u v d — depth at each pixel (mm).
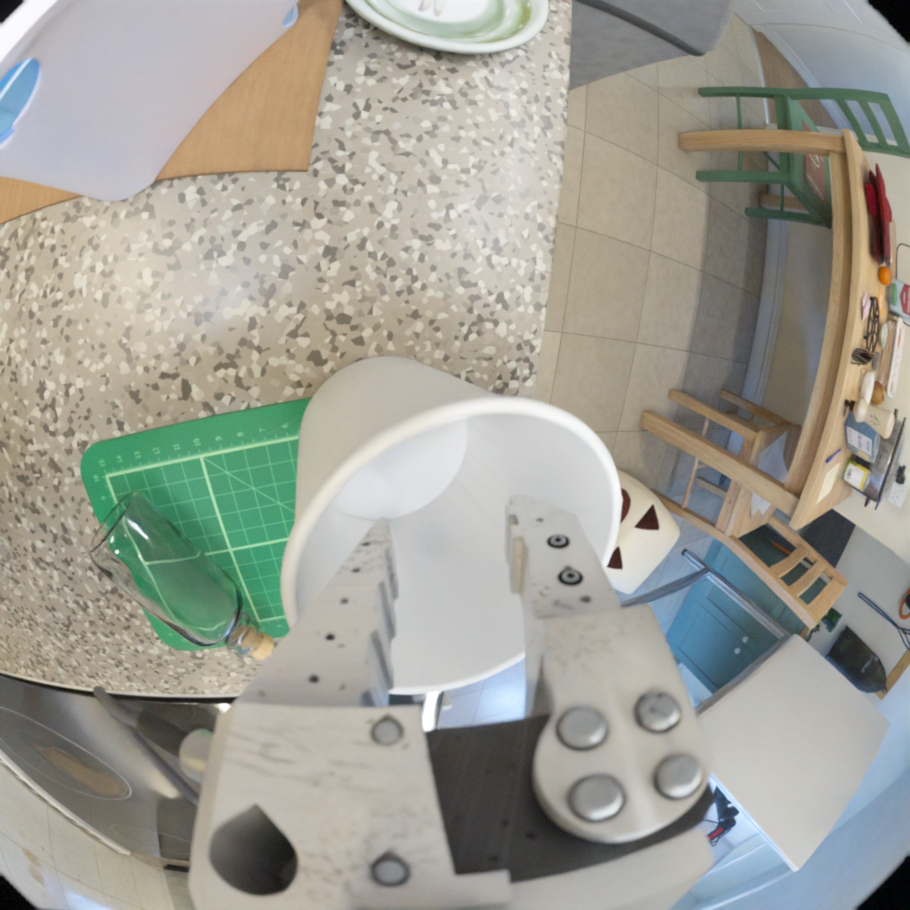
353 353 177
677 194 1199
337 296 165
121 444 149
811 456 887
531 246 185
